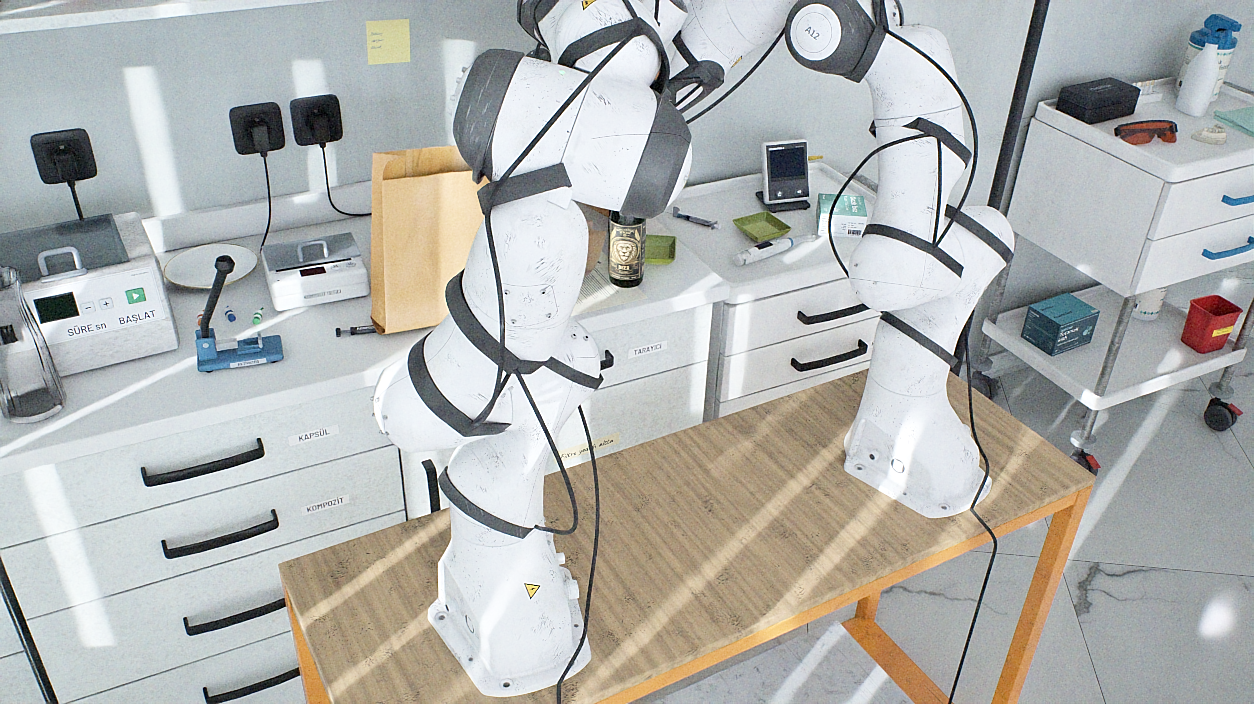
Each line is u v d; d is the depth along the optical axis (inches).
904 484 61.40
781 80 90.72
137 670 67.50
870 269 54.58
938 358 58.73
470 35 76.34
